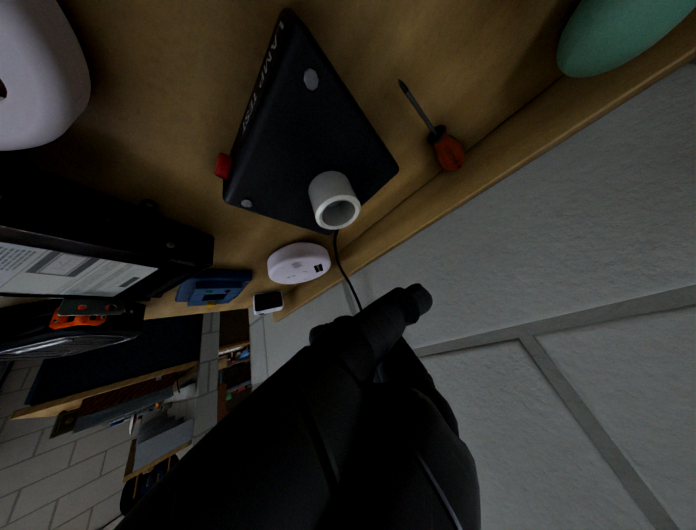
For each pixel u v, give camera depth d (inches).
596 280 5.73
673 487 4.51
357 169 5.34
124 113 3.71
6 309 7.30
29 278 4.48
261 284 14.16
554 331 6.22
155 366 43.04
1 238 3.50
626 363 5.18
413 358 2.29
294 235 9.68
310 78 3.11
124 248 4.75
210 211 6.54
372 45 4.06
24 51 2.15
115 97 3.49
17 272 4.23
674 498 4.48
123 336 9.38
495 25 4.48
